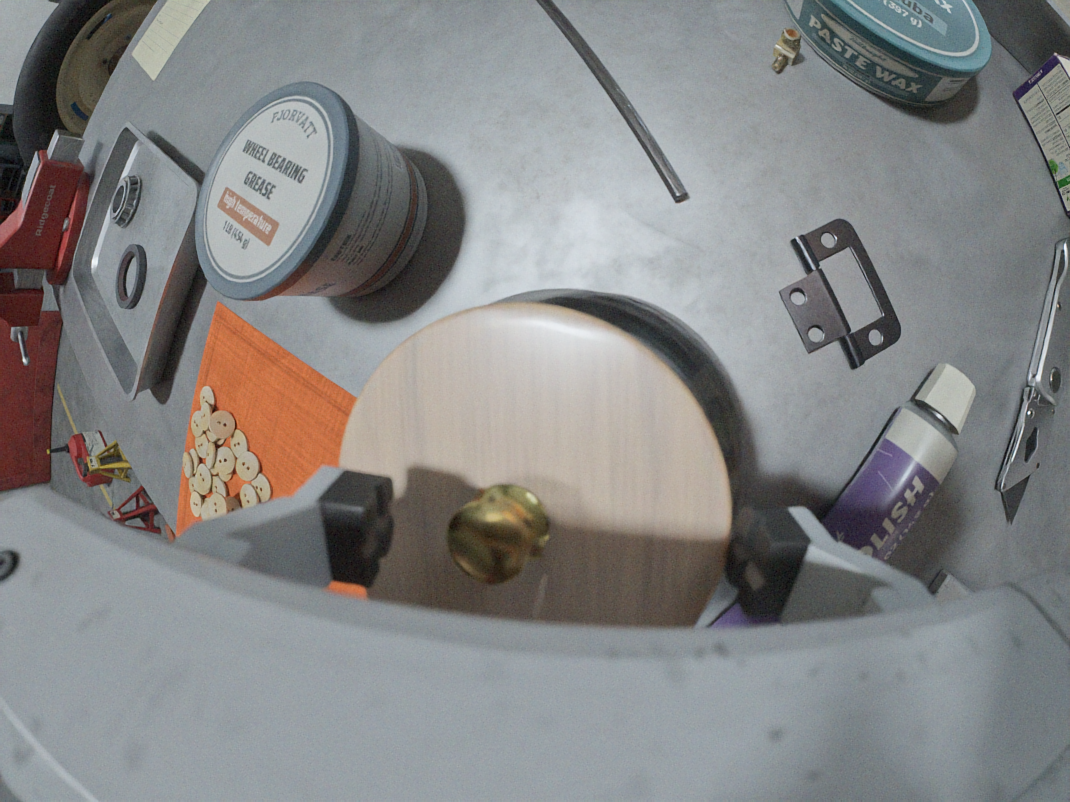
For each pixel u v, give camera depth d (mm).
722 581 215
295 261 170
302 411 275
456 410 112
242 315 288
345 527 81
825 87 176
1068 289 128
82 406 1972
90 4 349
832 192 184
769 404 203
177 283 284
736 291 203
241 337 288
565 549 108
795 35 162
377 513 90
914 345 179
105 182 324
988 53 97
